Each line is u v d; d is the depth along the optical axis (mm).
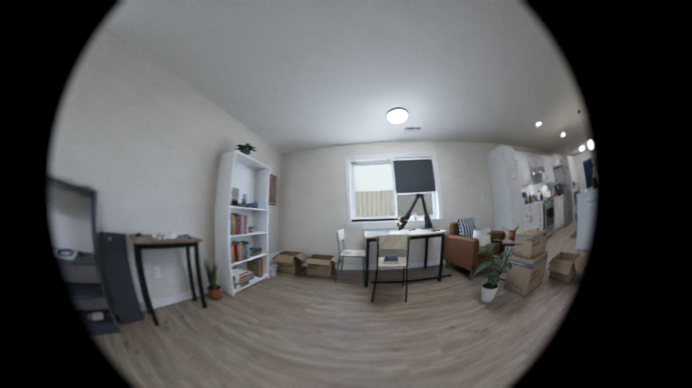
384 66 1202
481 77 871
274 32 845
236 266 1887
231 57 1010
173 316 653
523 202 1273
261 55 1071
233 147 2056
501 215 1703
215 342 602
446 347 466
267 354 639
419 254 2383
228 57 999
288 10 652
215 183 1735
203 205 1532
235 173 2073
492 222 1957
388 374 423
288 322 1094
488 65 668
